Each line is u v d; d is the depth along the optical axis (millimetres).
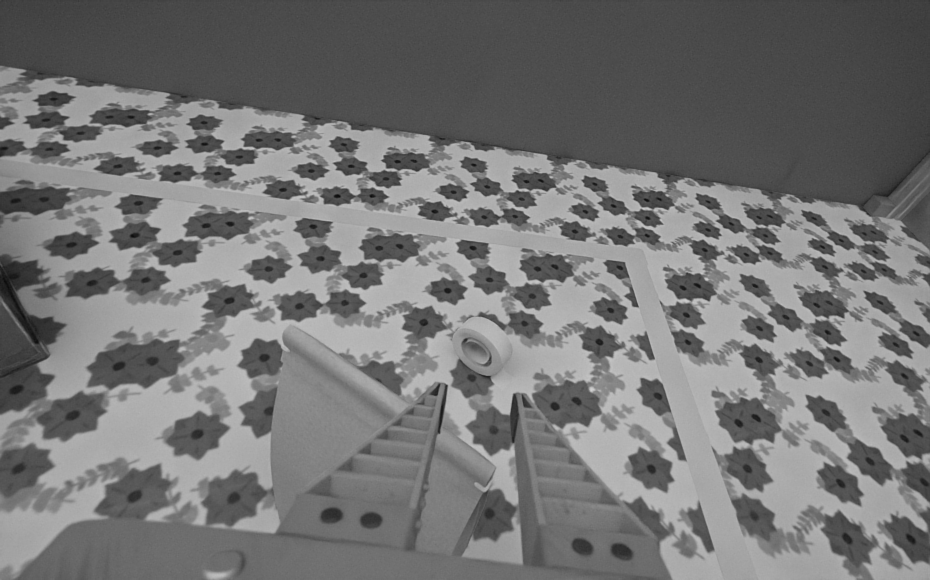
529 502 123
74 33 657
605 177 777
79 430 370
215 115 698
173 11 639
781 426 494
